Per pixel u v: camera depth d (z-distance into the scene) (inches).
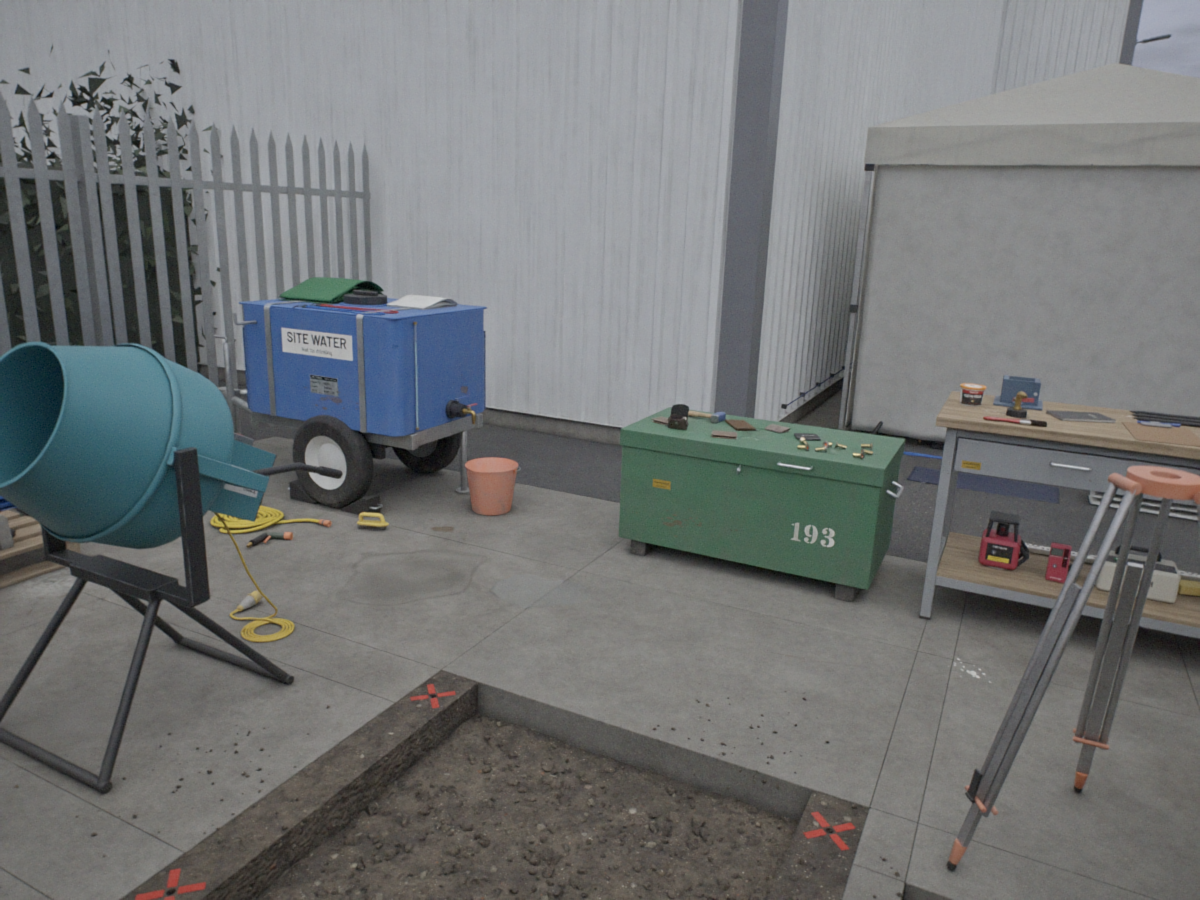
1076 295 227.17
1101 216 220.87
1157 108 222.06
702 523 155.34
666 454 155.73
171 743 101.17
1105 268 222.87
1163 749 107.04
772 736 106.84
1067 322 229.46
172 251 302.97
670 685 117.86
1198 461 118.98
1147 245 217.64
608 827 96.95
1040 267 229.65
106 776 92.36
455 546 165.02
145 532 96.37
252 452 111.60
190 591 95.41
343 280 197.31
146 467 91.41
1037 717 113.20
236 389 215.97
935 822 92.25
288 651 123.32
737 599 145.93
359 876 88.55
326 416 179.23
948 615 142.67
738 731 107.65
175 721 105.53
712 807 100.70
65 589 140.63
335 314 173.27
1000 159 226.35
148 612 98.47
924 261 242.43
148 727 104.12
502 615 136.93
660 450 155.76
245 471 100.89
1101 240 221.98
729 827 97.32
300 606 137.55
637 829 96.68
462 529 174.17
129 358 94.75
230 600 138.79
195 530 94.59
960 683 121.11
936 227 239.15
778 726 109.04
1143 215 216.69
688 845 94.51
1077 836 90.87
